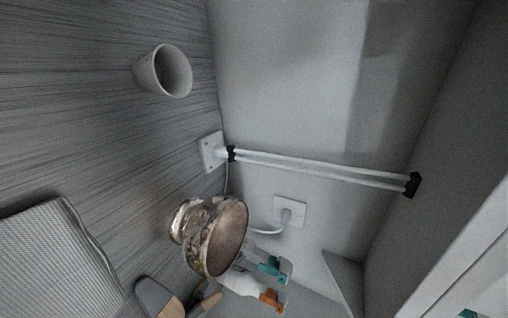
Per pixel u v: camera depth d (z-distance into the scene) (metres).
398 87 0.244
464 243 0.146
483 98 0.149
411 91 0.240
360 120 0.284
